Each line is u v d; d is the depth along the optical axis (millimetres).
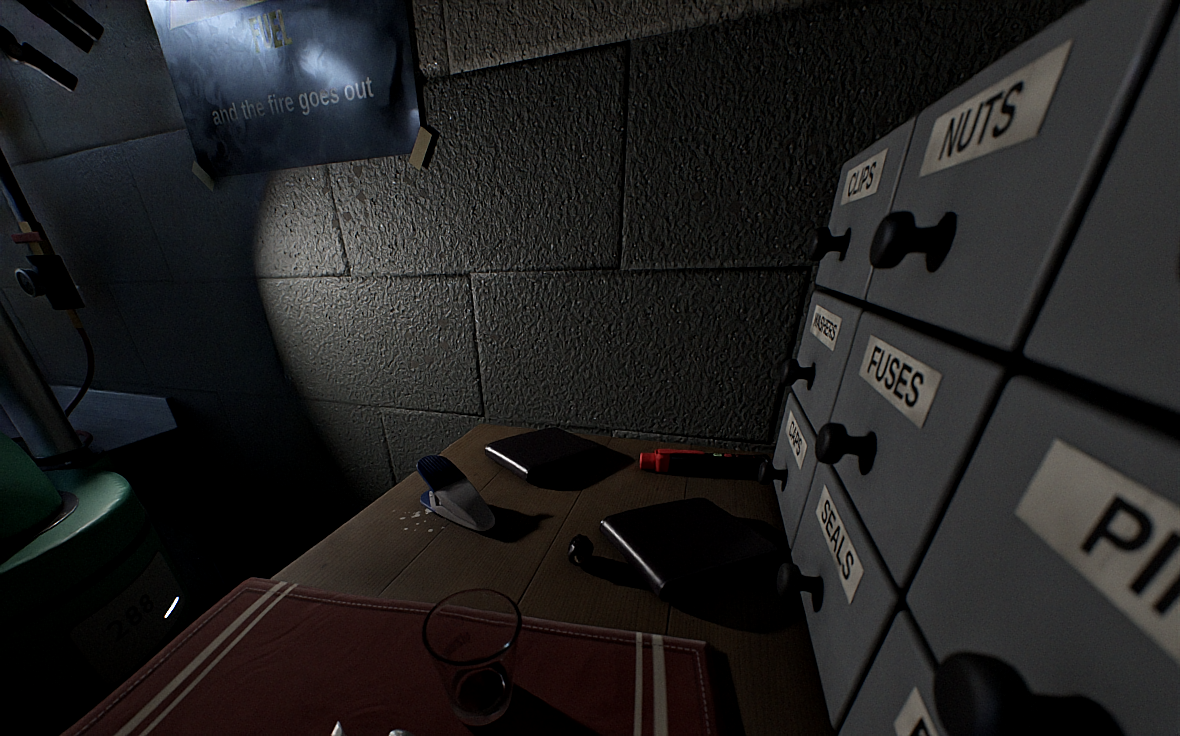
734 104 438
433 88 526
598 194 516
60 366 1100
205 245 759
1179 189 83
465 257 608
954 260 160
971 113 160
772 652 270
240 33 572
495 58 491
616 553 364
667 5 422
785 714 234
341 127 583
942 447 152
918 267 188
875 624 183
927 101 391
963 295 152
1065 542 98
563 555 364
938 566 145
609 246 538
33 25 678
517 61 487
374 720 236
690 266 519
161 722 239
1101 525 90
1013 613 110
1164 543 77
